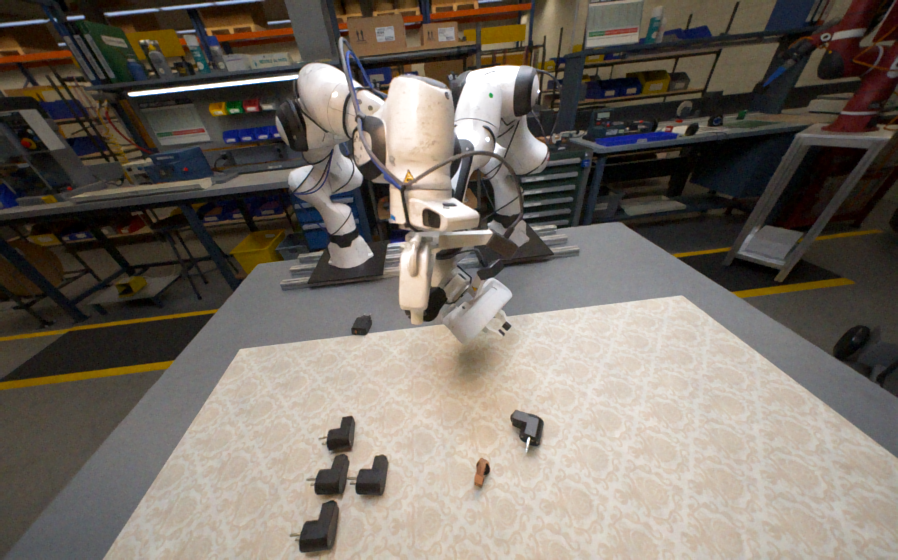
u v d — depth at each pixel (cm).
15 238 359.0
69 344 210.9
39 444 147.3
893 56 142.6
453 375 72.3
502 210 109.4
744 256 204.6
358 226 214.0
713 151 240.4
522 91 65.5
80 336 217.6
